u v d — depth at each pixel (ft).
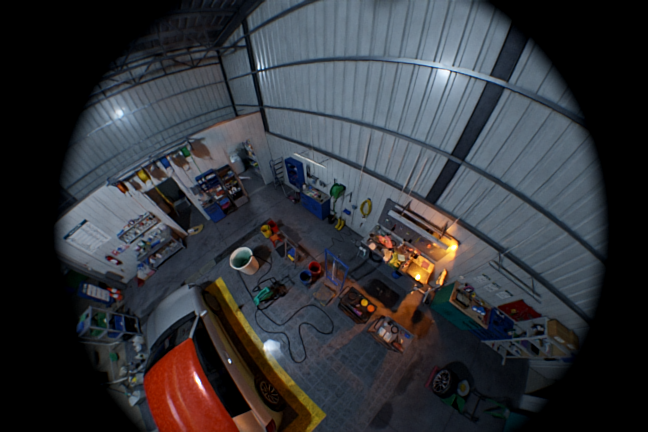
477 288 8.470
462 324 8.964
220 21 7.375
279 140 14.984
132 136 10.250
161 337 6.376
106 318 5.851
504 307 7.183
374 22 4.053
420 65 4.360
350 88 7.068
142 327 8.473
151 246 10.873
